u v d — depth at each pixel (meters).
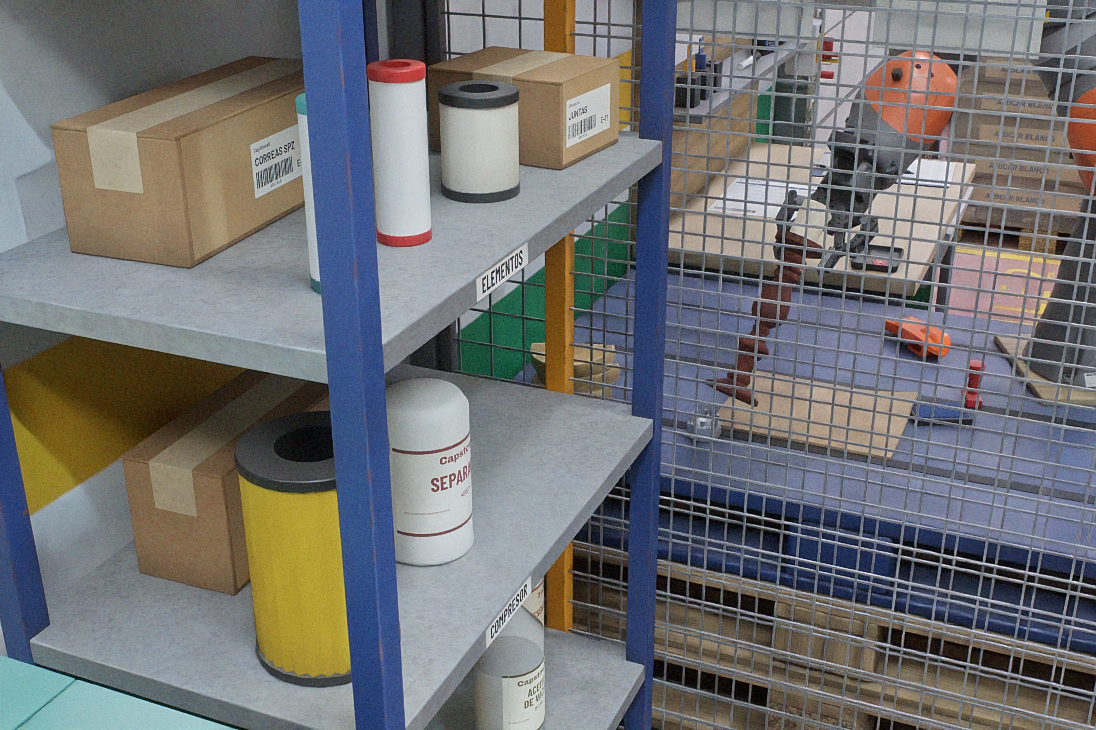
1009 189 1.476
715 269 2.690
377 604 0.989
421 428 1.229
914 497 1.839
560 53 1.427
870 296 1.588
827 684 1.915
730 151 3.255
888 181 1.833
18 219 1.170
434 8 1.667
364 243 0.884
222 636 1.188
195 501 1.215
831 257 1.776
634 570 1.678
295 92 1.185
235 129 1.104
